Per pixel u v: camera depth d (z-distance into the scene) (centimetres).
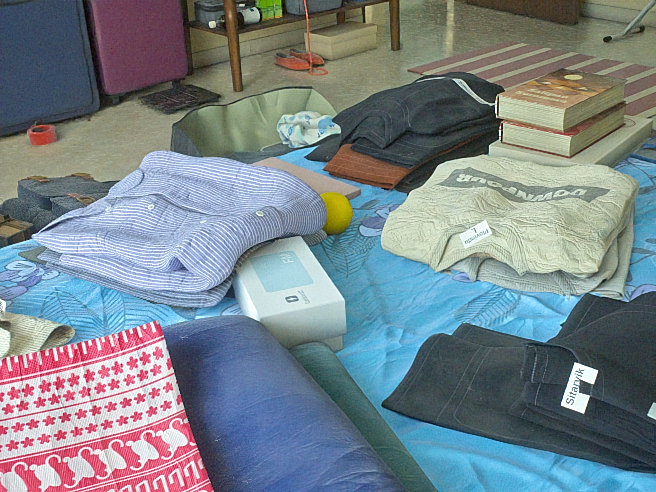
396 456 77.6
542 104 140.3
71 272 117.7
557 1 466.3
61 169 303.1
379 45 443.8
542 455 81.2
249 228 104.0
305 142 238.3
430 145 141.7
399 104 151.7
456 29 468.1
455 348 93.7
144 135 332.1
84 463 72.3
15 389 77.4
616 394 76.0
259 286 100.6
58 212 186.9
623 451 77.4
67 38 339.2
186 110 358.8
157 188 122.2
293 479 68.9
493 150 147.0
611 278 109.8
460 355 92.7
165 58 375.1
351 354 98.3
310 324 96.6
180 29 375.2
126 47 361.3
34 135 326.4
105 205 123.8
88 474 71.0
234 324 89.3
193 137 244.4
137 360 80.4
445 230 115.2
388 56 422.1
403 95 153.5
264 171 121.4
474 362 91.7
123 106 369.5
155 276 106.6
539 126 142.2
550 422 81.4
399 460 77.0
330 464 69.6
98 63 357.6
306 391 79.6
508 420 84.0
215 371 82.8
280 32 447.8
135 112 360.4
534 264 107.3
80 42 343.3
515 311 104.9
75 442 74.4
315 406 77.3
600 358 82.1
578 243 108.0
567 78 152.9
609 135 148.4
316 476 68.6
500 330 101.5
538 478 78.4
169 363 79.9
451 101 153.5
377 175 141.0
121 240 109.7
